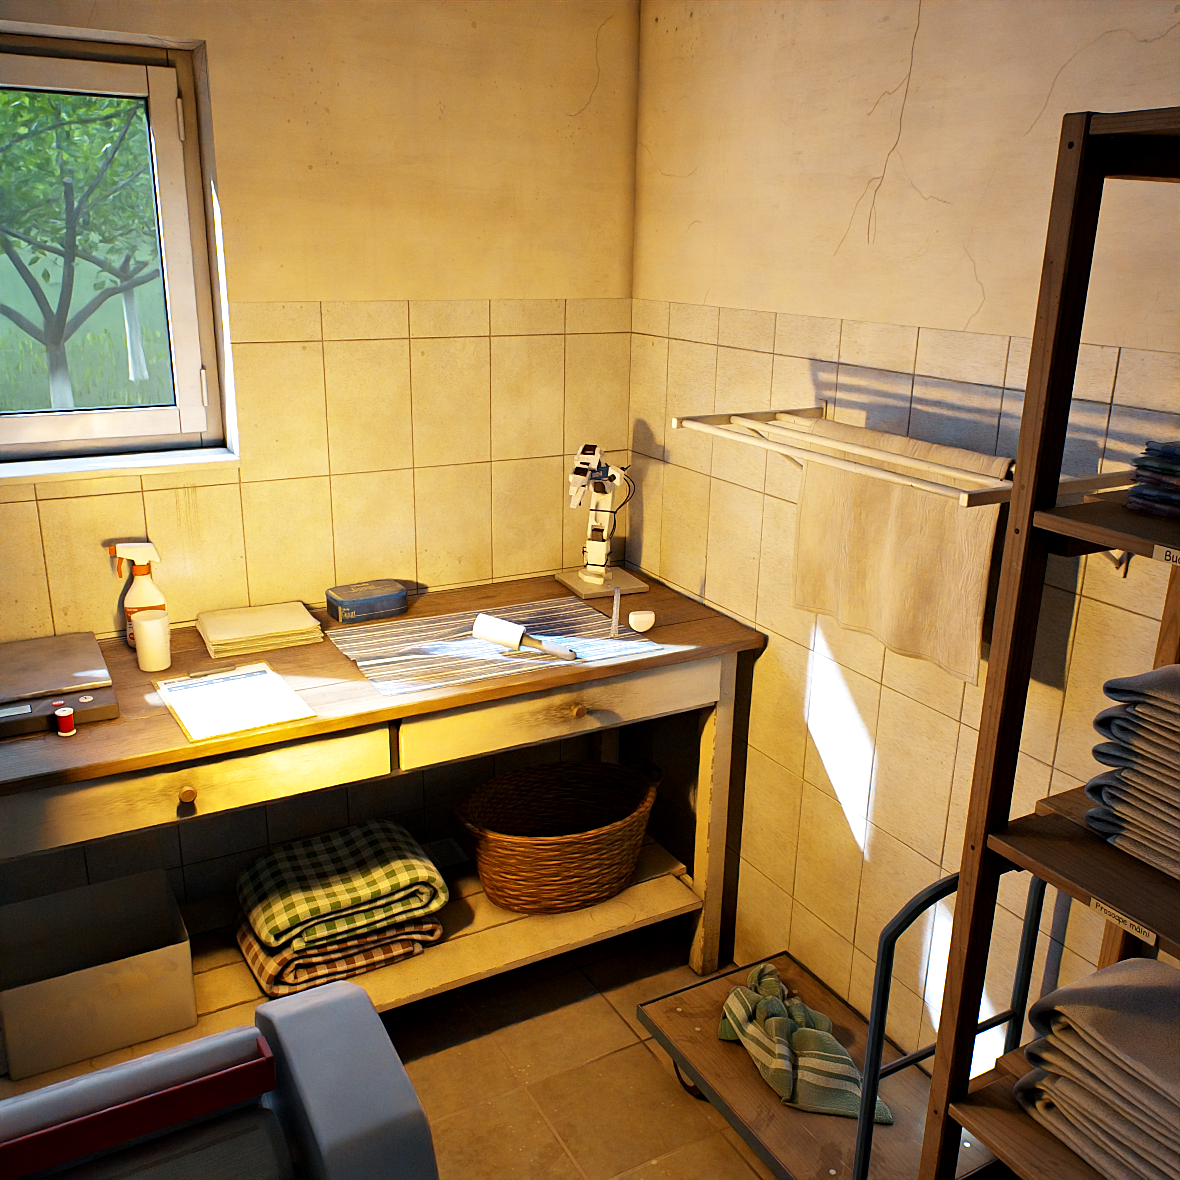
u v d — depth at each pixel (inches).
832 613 82.57
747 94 90.27
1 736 74.45
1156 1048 56.76
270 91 88.46
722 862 104.42
